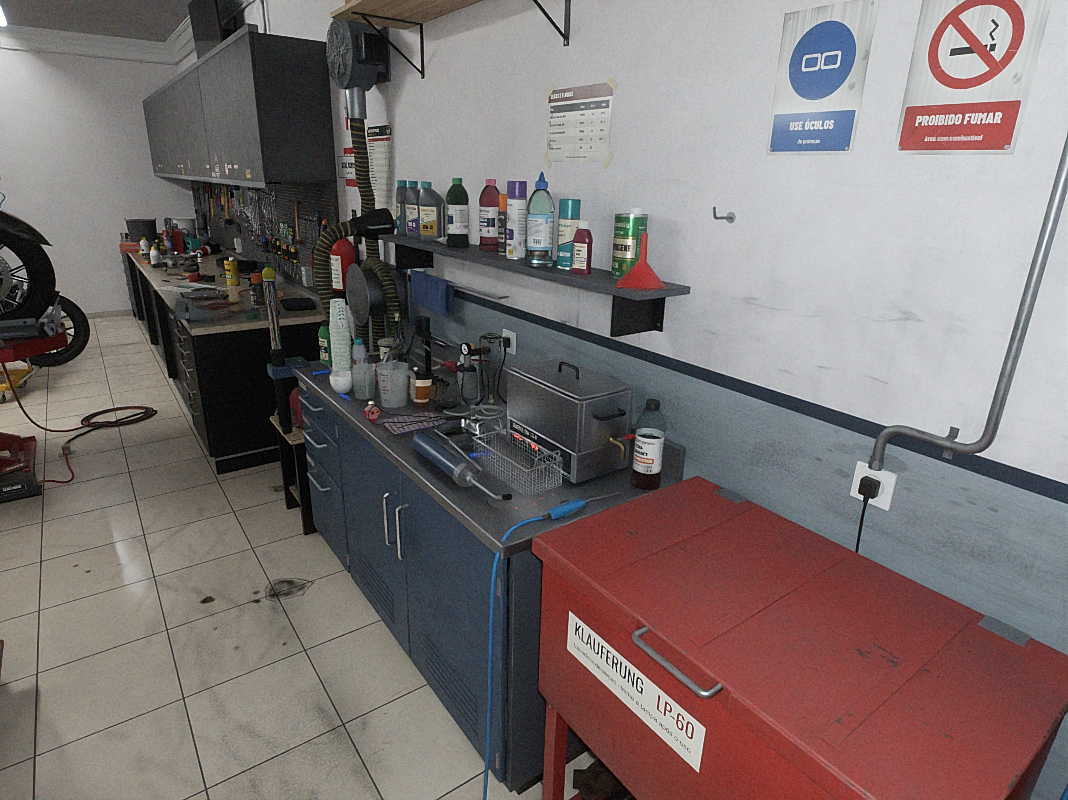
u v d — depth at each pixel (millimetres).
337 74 2755
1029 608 1126
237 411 3594
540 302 2178
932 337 1180
